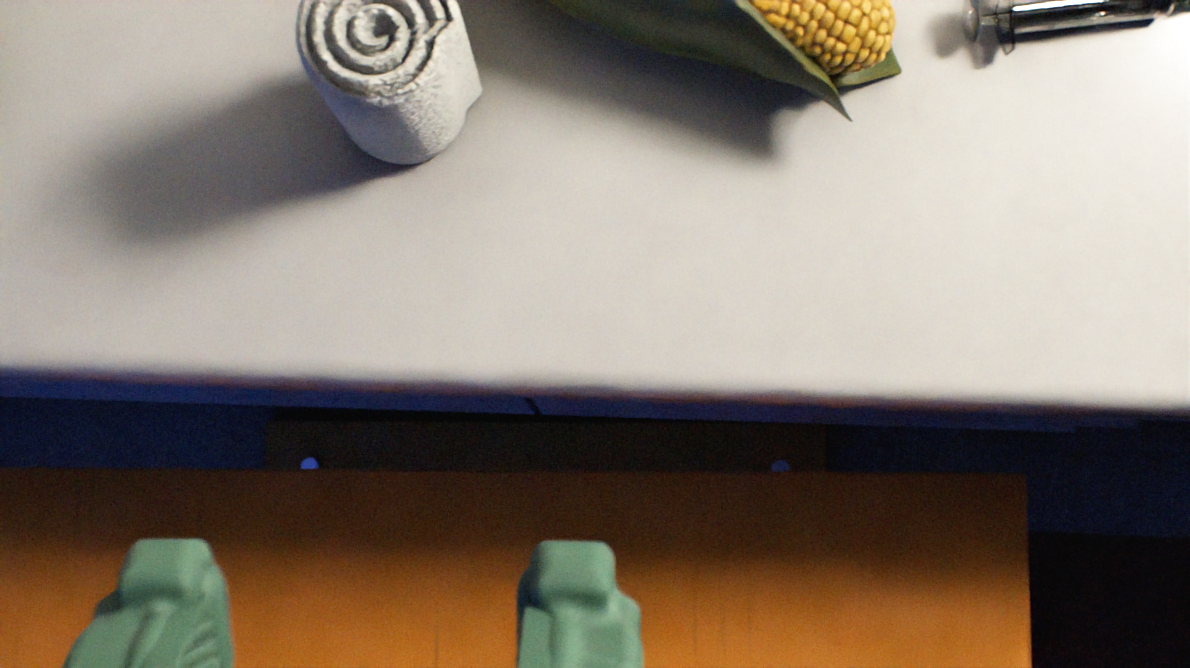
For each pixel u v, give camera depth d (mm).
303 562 622
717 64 474
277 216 469
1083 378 464
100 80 473
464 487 625
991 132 472
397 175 470
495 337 465
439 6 393
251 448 1457
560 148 471
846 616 620
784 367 464
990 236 469
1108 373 464
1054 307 467
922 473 627
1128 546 1451
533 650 231
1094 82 474
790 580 621
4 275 466
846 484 626
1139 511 1454
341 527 623
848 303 466
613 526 624
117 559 621
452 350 464
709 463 1442
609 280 467
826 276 467
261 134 472
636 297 466
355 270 467
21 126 472
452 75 419
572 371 464
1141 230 469
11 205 469
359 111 398
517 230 469
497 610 620
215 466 1456
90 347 464
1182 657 1439
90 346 464
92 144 471
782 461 1433
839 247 468
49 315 465
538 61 474
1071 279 468
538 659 228
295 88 473
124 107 472
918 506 625
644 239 468
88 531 623
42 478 625
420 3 397
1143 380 464
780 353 465
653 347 465
